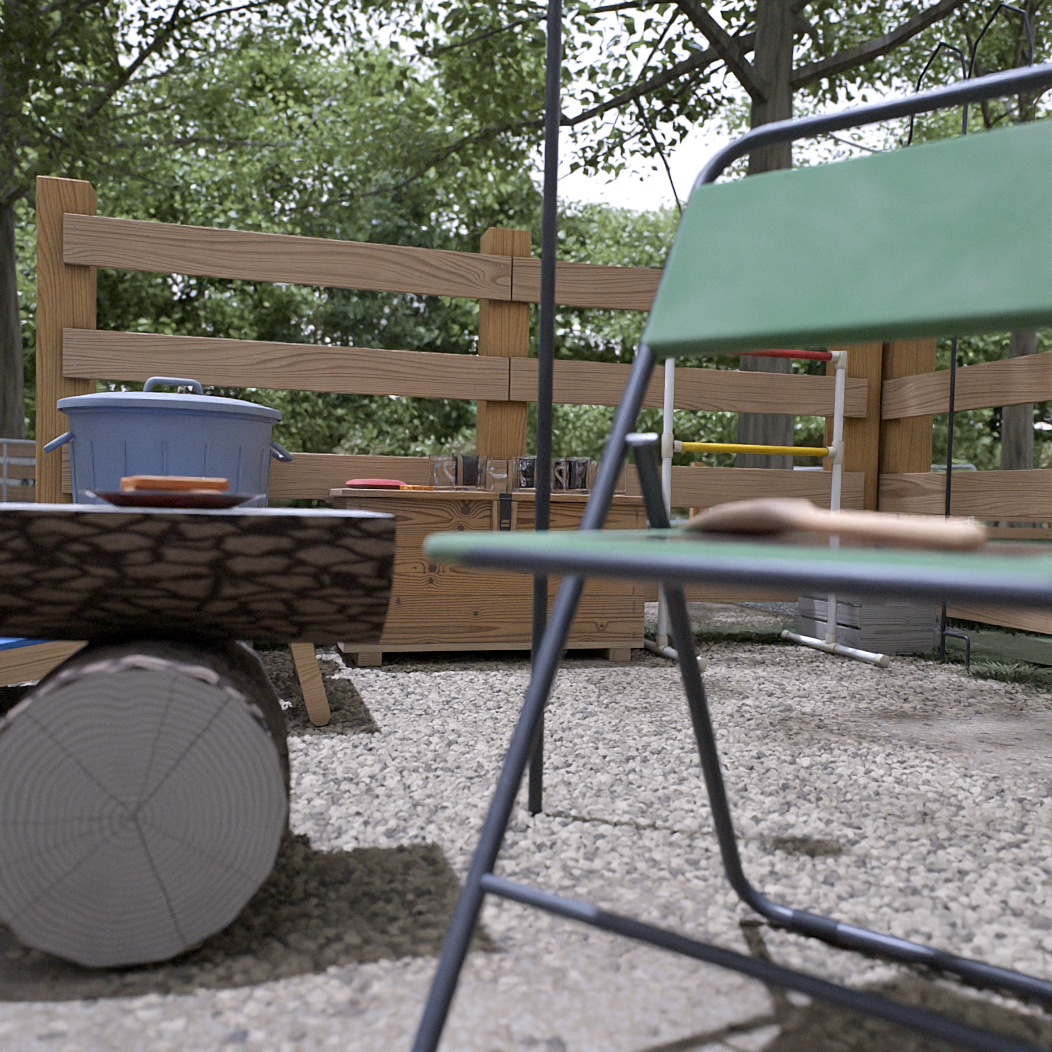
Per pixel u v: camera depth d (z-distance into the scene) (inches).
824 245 36.44
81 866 38.18
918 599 19.21
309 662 79.94
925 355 144.77
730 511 30.92
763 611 177.32
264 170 1467.64
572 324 1526.06
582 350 1677.28
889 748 78.18
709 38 284.04
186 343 119.83
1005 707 96.16
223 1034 34.81
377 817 58.49
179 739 38.94
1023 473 120.05
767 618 167.02
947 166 35.28
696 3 276.32
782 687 103.08
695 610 175.54
